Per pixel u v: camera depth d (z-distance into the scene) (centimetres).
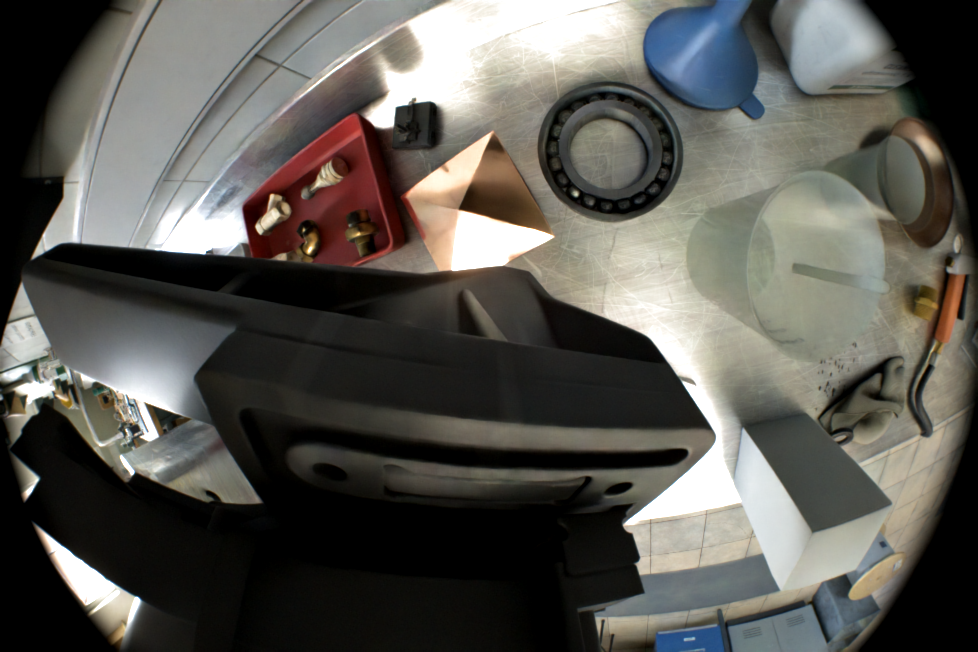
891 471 76.2
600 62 23.2
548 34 23.7
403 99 29.8
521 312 7.5
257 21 12.3
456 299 7.2
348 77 24.8
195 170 28.7
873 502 10.9
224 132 25.4
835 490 14.2
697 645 112.1
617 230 27.2
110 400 171.3
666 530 127.3
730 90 18.5
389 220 30.6
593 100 22.9
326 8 16.1
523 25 23.5
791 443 21.5
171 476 23.9
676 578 132.5
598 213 25.1
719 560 121.8
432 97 28.9
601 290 29.1
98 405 173.5
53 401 120.8
